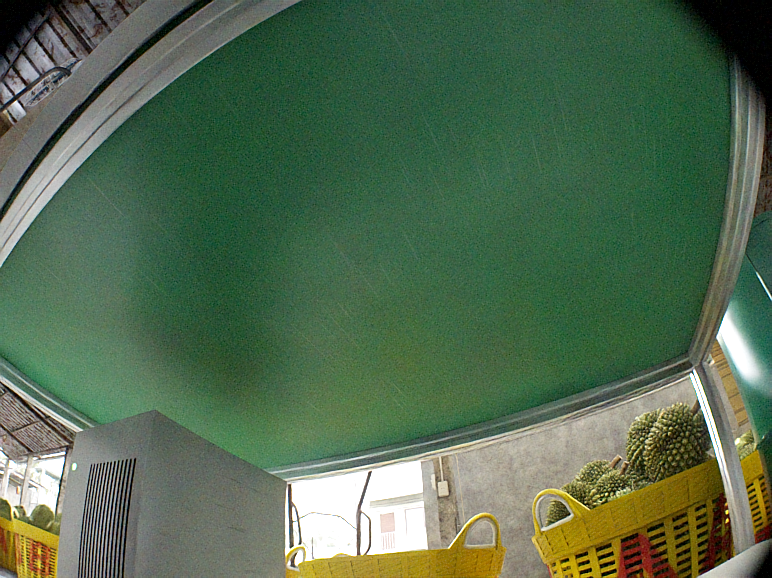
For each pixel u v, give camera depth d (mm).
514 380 712
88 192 368
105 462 449
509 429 802
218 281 495
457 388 721
